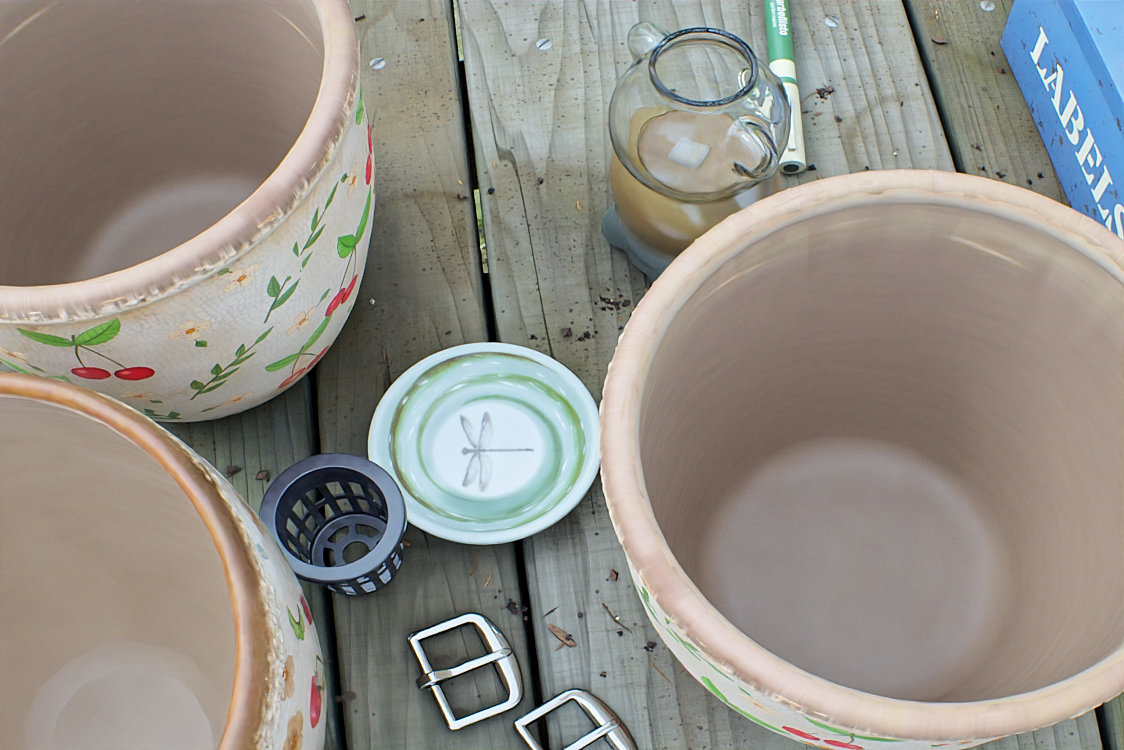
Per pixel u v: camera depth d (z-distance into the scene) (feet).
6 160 1.984
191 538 1.794
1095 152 2.099
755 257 1.588
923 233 1.628
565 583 2.036
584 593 2.030
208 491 1.401
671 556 1.397
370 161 1.825
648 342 1.476
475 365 2.104
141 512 1.790
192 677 1.948
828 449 2.057
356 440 2.118
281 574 1.477
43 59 1.921
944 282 1.720
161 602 1.918
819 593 1.991
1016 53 2.306
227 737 1.307
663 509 1.824
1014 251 1.612
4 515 1.779
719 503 2.016
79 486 1.757
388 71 2.363
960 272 1.691
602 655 1.997
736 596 1.991
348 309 2.026
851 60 2.363
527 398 2.106
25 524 1.805
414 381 2.080
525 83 2.349
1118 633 1.523
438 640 2.007
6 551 1.825
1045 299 1.659
